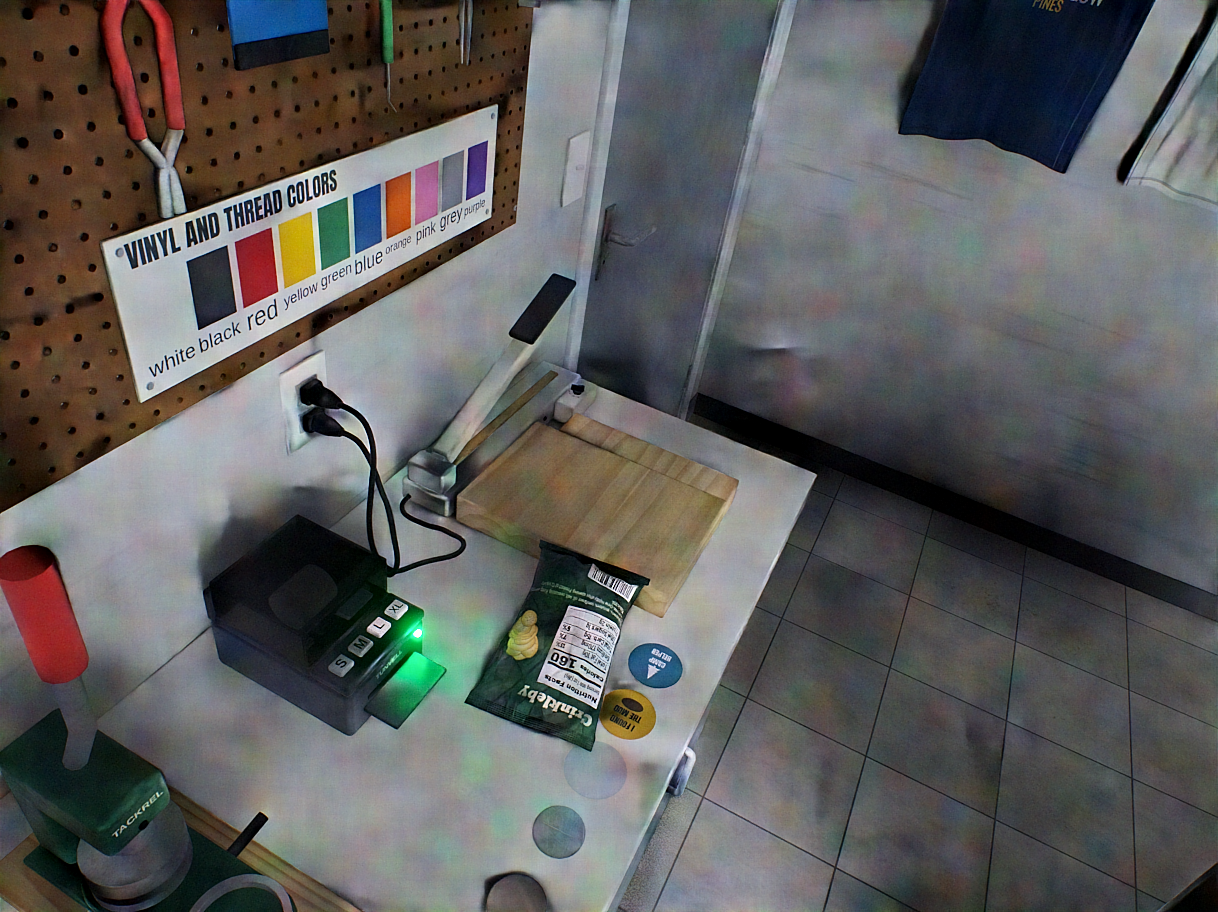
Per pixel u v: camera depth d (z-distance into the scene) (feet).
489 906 2.553
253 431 3.020
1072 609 8.201
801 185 8.017
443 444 3.810
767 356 9.108
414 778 2.853
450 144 3.255
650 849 5.684
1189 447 7.661
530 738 3.038
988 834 6.149
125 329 2.240
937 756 6.619
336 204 2.800
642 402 7.754
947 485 8.935
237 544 3.185
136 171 2.114
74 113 1.917
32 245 1.947
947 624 7.785
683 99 5.682
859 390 8.830
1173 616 8.340
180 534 2.884
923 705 6.998
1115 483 8.129
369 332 3.429
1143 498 8.082
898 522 8.868
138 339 2.290
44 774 2.126
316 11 2.210
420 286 3.639
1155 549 8.284
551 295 4.229
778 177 8.075
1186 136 6.370
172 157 1.977
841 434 9.191
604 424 4.365
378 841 2.669
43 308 2.031
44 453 2.187
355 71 2.671
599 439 4.255
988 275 7.679
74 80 1.889
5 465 2.100
